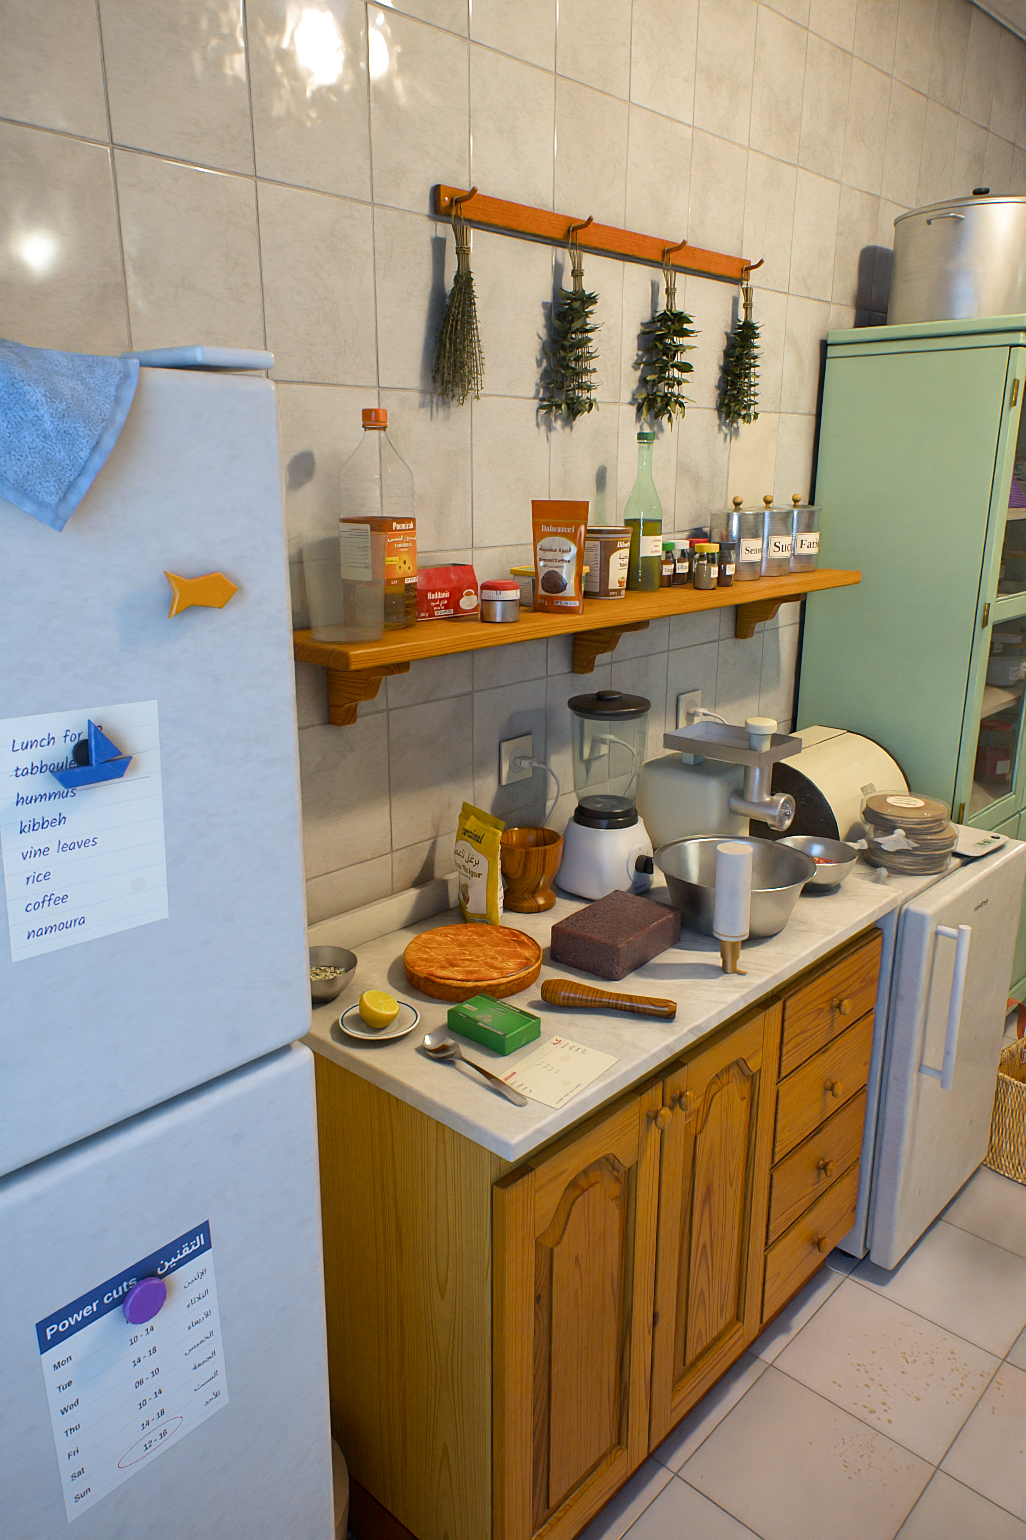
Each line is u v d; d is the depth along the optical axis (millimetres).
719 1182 1803
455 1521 1578
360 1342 1659
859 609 2675
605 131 1943
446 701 1917
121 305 1369
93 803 693
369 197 1607
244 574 743
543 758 2144
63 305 1318
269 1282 885
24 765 656
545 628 1733
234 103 1430
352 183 1581
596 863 2005
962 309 2447
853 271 2664
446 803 1965
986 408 2394
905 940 2128
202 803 752
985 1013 2458
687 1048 1683
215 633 735
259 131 1462
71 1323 755
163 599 703
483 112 1734
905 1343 2178
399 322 1688
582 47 1865
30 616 643
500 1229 1381
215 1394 865
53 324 1314
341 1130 1581
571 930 1760
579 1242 1517
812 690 2802
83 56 1286
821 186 2488
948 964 2213
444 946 1757
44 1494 767
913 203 2818
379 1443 1678
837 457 2637
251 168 1463
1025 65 3139
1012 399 2352
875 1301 2284
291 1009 847
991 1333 2207
